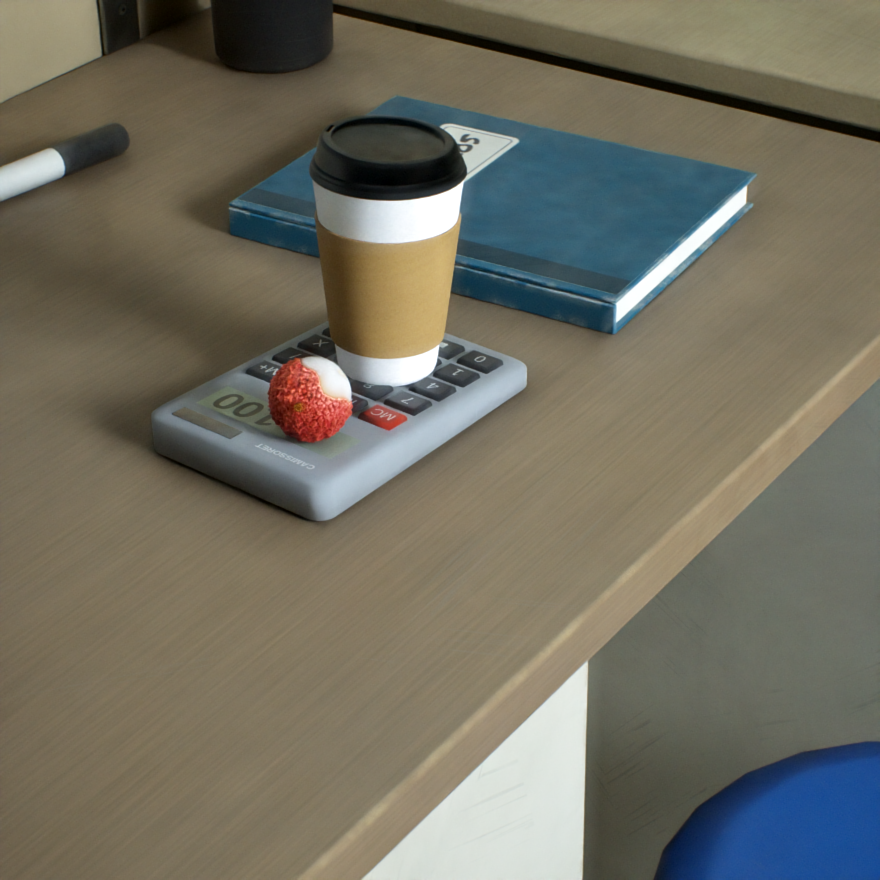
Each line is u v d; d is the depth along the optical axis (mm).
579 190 1106
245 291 1056
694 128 1217
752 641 1387
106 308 1043
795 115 1333
